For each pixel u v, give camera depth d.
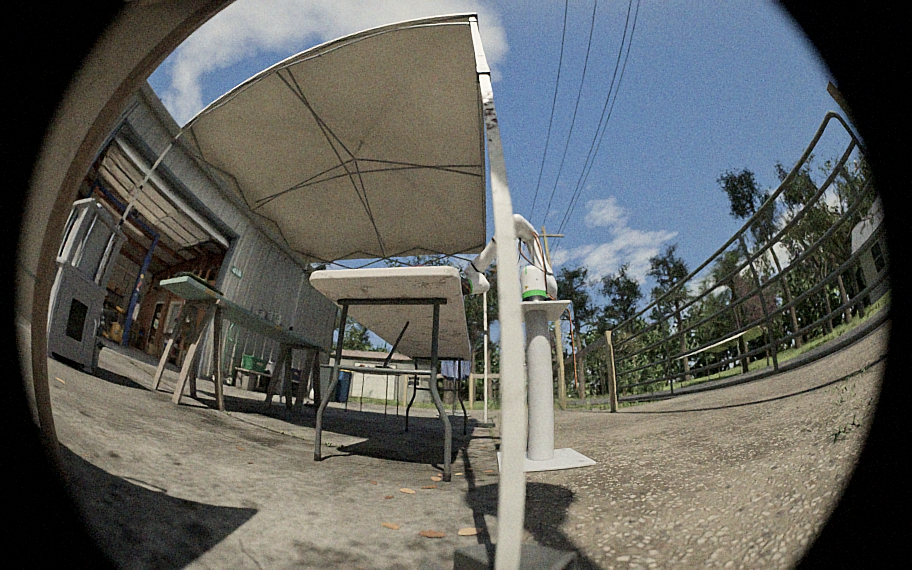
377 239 3.786
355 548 0.303
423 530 0.408
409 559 0.295
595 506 0.462
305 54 1.270
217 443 0.639
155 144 1.967
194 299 1.404
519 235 1.607
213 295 1.326
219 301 1.357
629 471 0.663
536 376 1.161
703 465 0.466
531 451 1.045
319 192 3.106
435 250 3.804
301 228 3.487
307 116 2.025
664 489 0.425
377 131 2.537
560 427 2.340
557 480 0.730
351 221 3.540
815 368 0.708
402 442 1.564
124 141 1.388
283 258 6.133
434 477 0.822
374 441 1.492
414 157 2.696
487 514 0.503
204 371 3.475
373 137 2.662
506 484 0.236
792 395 0.576
